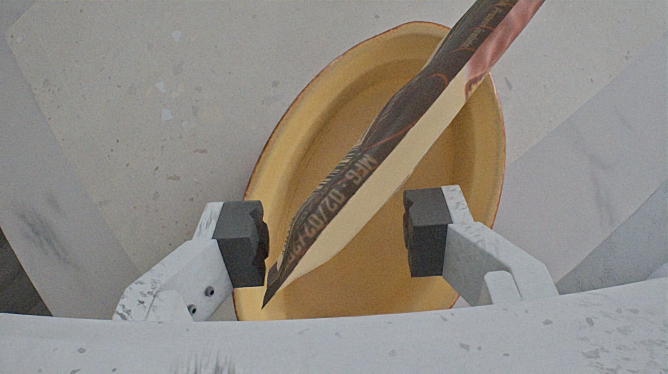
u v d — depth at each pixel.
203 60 0.337
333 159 0.326
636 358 0.052
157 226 0.340
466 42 0.107
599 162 0.325
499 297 0.075
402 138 0.101
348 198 0.098
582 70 0.324
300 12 0.333
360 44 0.247
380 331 0.064
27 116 0.345
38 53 0.343
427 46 0.252
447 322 0.064
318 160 0.326
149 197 0.340
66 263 0.345
